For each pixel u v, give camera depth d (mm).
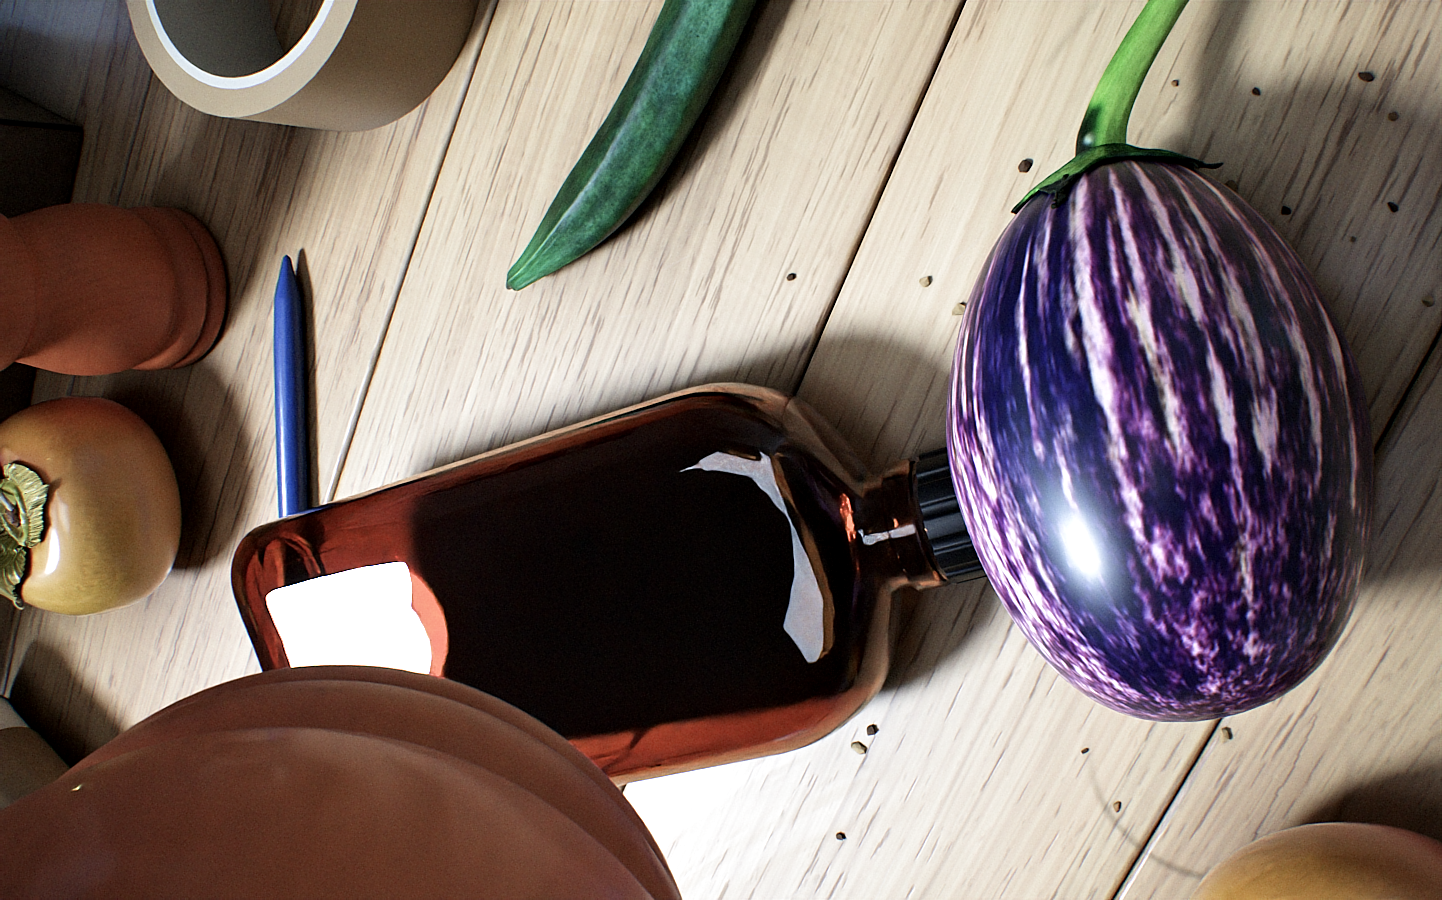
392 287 416
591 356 386
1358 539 245
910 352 343
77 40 472
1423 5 281
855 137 343
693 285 369
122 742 88
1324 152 294
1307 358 242
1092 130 286
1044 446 247
